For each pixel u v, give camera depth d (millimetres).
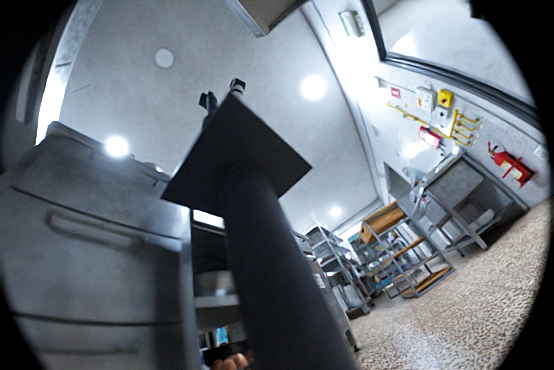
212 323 675
